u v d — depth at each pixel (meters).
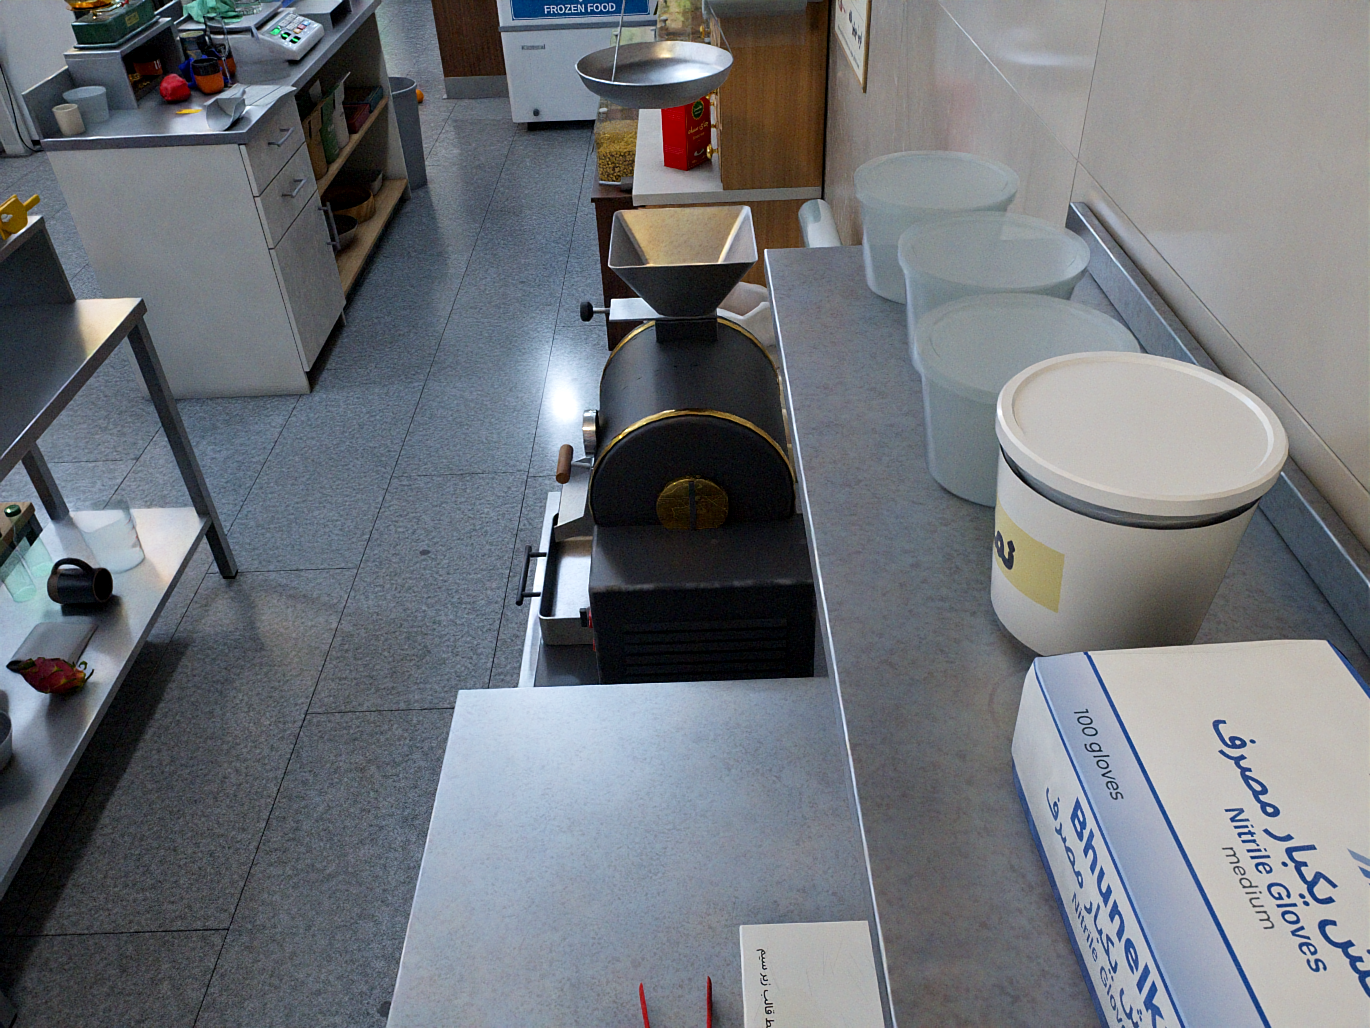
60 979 1.981
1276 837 0.352
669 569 1.424
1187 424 0.461
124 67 3.266
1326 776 0.370
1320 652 0.417
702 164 2.763
